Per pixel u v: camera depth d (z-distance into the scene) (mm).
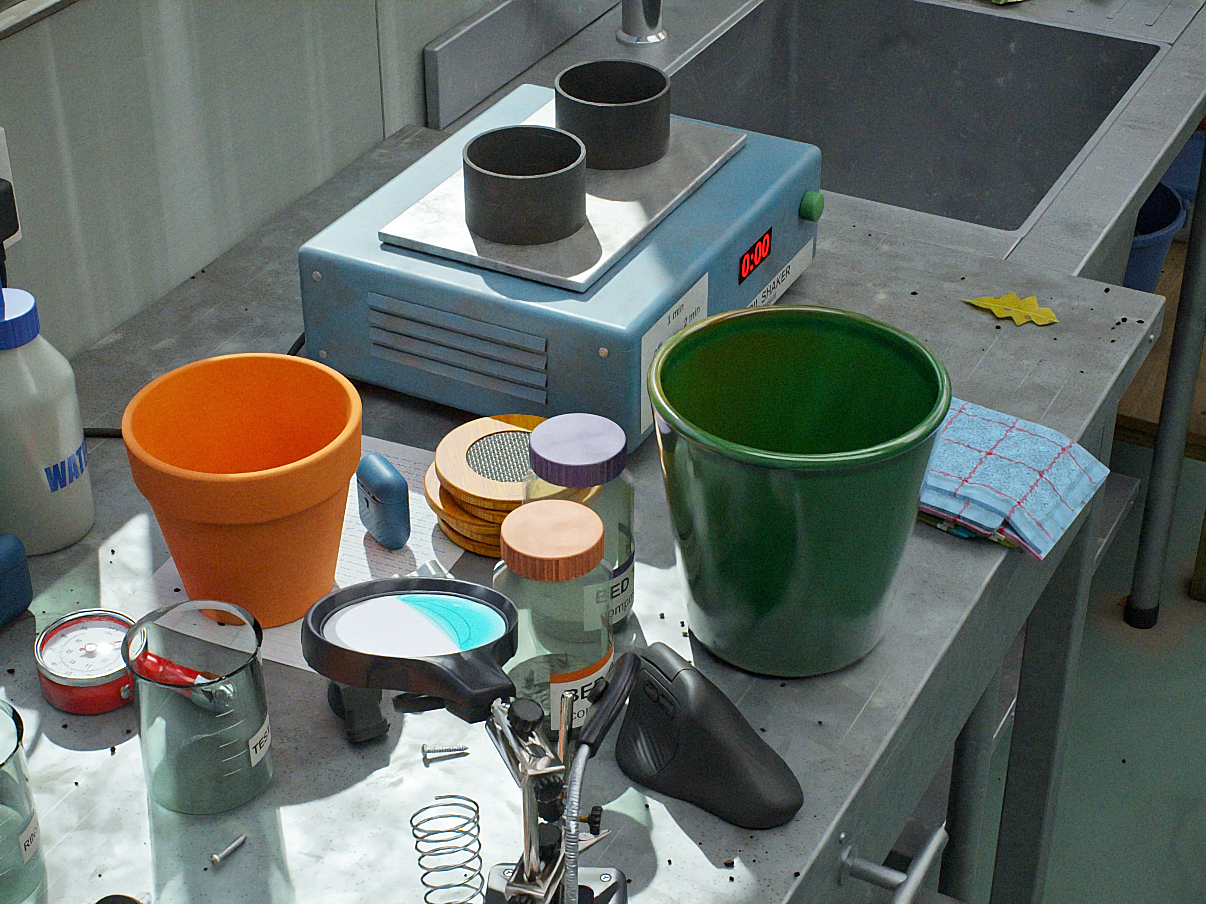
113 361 1562
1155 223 2871
